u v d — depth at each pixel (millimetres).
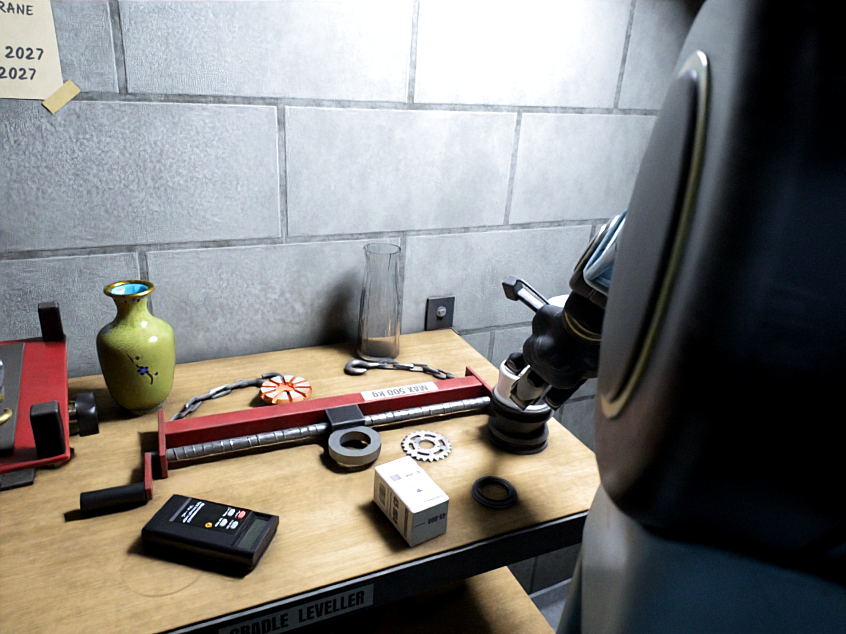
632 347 110
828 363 78
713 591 108
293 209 1043
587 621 157
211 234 1004
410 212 1134
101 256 949
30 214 889
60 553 653
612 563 142
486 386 968
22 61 819
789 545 100
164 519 673
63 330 877
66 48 833
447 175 1137
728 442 87
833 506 88
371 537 702
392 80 1030
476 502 767
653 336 102
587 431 1571
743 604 106
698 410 86
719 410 85
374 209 1103
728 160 83
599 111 1221
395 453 850
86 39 839
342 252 1109
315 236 1077
